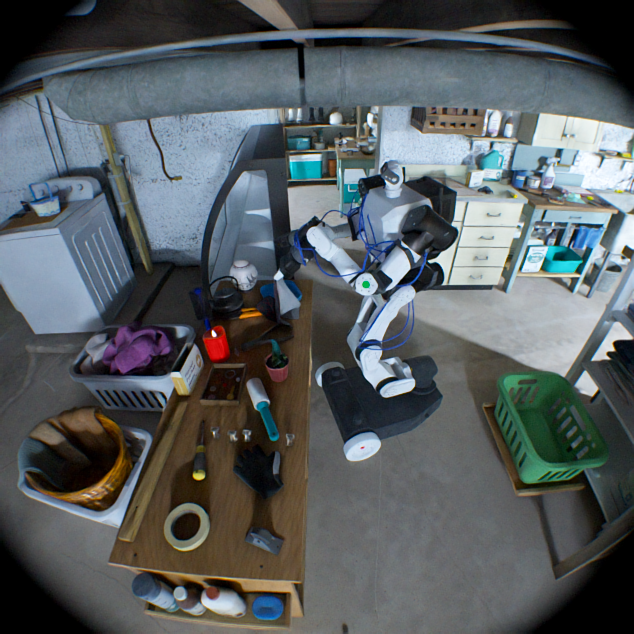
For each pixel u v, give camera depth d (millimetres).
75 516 1574
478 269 2834
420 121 2392
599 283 2943
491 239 2609
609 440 1665
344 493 1685
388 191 1211
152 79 1224
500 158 2789
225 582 846
